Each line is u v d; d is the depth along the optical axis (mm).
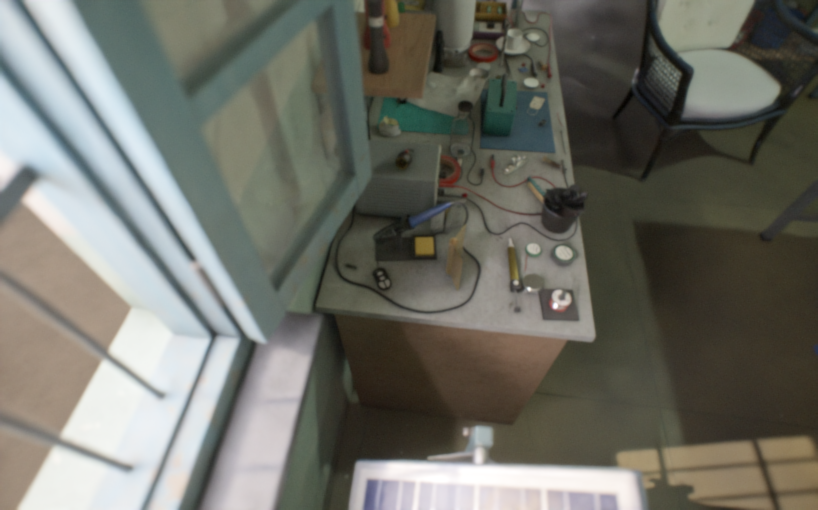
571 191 1080
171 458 562
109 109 337
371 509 709
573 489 603
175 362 626
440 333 1084
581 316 986
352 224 1156
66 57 325
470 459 736
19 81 330
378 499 714
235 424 632
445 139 1352
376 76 877
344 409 1547
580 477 606
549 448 1532
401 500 697
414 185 1056
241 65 427
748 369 1679
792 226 2080
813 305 1833
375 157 1090
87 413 646
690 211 2151
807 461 1490
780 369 1677
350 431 1583
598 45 3062
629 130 2519
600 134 2504
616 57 2968
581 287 1031
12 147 372
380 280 1041
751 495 1434
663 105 2091
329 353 1244
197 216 432
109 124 371
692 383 1653
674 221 2116
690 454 1509
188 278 538
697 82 2063
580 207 1061
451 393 1403
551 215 1077
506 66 1578
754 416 1578
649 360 1709
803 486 1447
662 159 2371
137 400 656
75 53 301
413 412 1611
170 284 539
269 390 660
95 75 311
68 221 451
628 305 1854
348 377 1567
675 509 1415
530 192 1213
